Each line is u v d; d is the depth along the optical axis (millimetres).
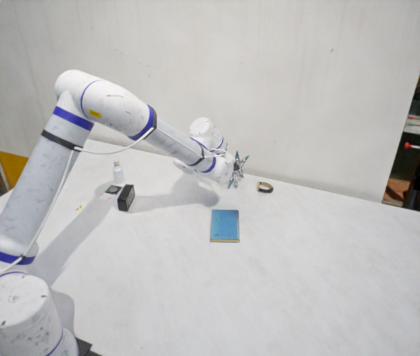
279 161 1921
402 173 3209
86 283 1385
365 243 1553
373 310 1285
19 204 1056
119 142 2272
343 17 1476
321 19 1509
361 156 1742
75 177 1963
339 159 1791
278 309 1289
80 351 1137
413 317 1261
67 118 1064
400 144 3089
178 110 1992
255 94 1781
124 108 1008
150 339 1198
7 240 1050
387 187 3152
